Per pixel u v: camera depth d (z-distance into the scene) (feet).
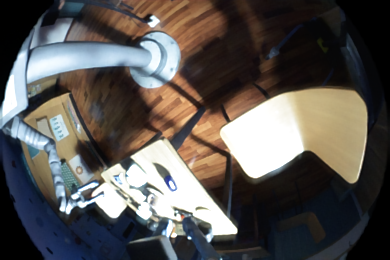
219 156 3.874
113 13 2.304
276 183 3.757
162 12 2.251
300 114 1.341
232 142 1.963
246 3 1.640
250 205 4.517
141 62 2.382
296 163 3.208
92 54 1.096
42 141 0.820
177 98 3.404
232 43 2.374
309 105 1.042
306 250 1.646
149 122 4.016
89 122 5.187
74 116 4.858
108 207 3.048
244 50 2.378
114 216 3.095
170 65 2.878
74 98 4.894
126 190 1.848
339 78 1.493
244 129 1.810
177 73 3.081
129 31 2.690
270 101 1.516
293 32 1.511
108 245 9.413
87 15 2.219
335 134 0.721
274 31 1.853
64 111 4.575
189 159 4.241
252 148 1.905
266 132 1.726
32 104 3.122
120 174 1.613
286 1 1.080
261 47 2.205
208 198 1.355
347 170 0.552
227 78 2.825
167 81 3.176
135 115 4.053
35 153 2.046
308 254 1.385
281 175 3.561
